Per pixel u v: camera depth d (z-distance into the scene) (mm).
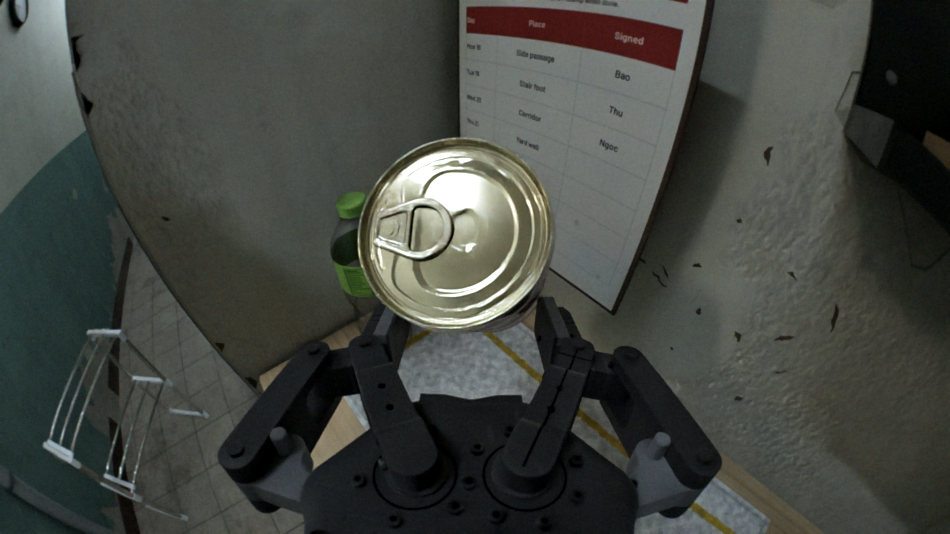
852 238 135
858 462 149
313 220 331
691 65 137
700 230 235
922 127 57
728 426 279
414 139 364
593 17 164
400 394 88
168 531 702
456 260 118
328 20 226
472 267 116
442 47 317
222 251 272
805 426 201
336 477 68
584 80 194
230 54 188
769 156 166
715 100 179
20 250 512
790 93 134
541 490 66
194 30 155
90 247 1255
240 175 251
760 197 184
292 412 87
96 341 705
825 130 125
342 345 411
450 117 380
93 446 672
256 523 838
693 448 73
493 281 114
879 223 113
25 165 543
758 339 225
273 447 76
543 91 224
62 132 943
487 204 119
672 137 167
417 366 388
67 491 374
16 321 421
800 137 142
